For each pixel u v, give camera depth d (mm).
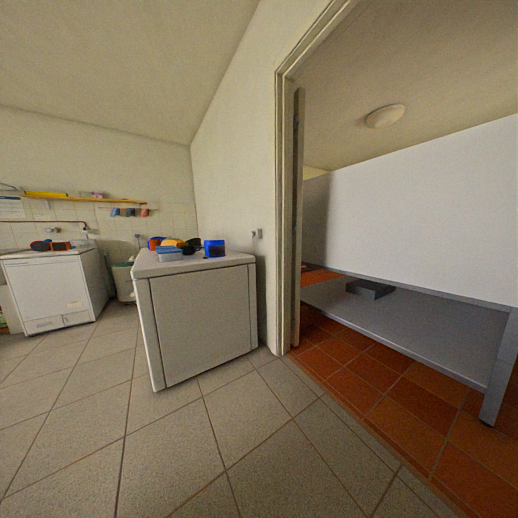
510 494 517
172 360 848
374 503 505
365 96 1422
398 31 948
